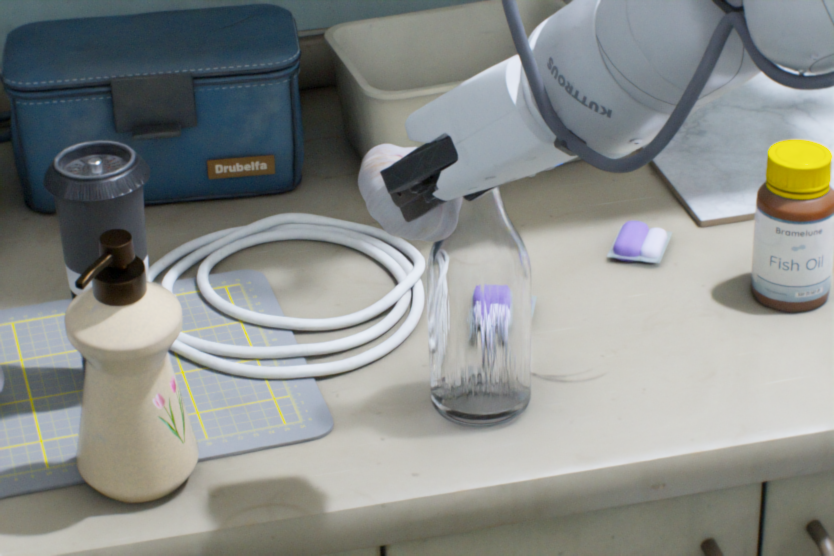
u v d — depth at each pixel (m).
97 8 1.660
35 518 1.212
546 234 1.493
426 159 1.008
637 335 1.369
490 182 1.000
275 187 1.552
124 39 1.540
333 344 1.355
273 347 1.350
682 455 1.254
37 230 1.523
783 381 1.315
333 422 1.291
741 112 1.643
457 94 0.979
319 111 1.685
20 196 1.571
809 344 1.352
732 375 1.323
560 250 1.472
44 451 1.268
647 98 0.896
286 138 1.533
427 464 1.248
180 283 1.442
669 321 1.383
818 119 1.628
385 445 1.267
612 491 1.252
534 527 1.278
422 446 1.265
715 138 1.604
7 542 1.193
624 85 0.896
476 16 1.641
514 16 0.912
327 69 1.715
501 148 0.965
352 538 1.225
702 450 1.256
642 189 1.549
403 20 1.623
